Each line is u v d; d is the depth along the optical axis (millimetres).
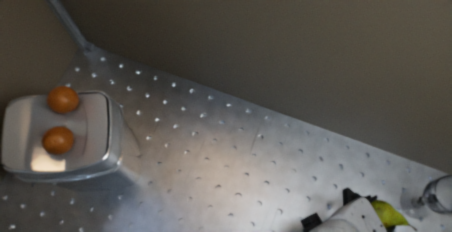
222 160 948
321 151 954
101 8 823
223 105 993
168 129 973
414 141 840
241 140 963
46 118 702
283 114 984
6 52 794
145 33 854
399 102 713
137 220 904
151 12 756
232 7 637
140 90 1007
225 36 733
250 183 930
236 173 937
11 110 698
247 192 923
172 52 893
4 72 809
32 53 873
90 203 916
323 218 903
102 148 673
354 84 715
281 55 719
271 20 629
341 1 526
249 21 655
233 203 915
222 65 855
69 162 684
